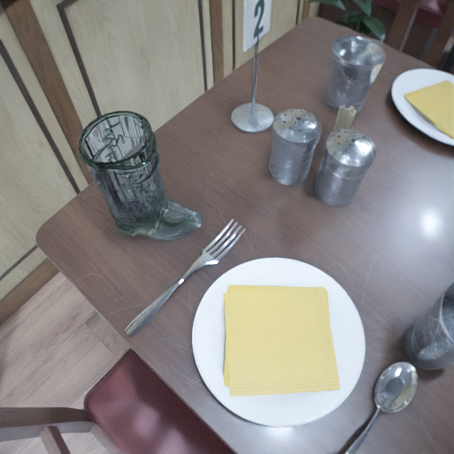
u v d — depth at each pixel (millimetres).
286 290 381
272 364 350
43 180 1033
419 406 316
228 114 538
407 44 1267
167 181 497
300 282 387
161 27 967
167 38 1009
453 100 464
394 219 413
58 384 1149
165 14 944
